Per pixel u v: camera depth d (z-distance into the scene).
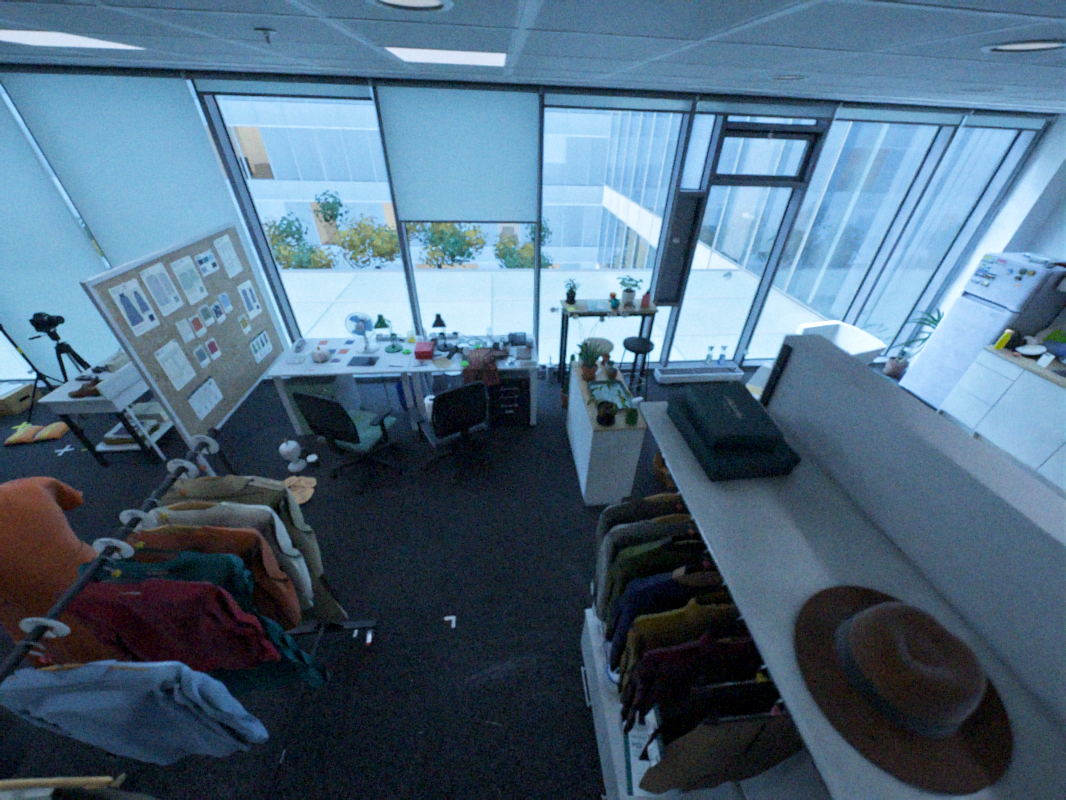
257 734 1.284
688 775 1.143
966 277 4.597
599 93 3.253
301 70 2.729
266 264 3.821
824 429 1.109
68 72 2.837
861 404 0.990
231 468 1.547
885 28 1.045
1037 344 3.844
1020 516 0.687
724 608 1.105
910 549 0.881
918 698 0.585
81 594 1.106
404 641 2.405
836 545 0.899
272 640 1.573
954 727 0.596
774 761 1.184
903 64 1.573
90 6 1.112
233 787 1.857
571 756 1.993
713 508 0.975
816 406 1.135
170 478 1.269
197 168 3.295
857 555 0.879
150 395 4.348
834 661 0.691
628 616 1.281
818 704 0.644
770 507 0.983
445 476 3.516
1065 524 0.667
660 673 1.098
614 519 1.500
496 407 3.925
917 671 0.597
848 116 3.586
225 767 1.913
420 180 3.524
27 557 1.361
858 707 0.638
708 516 0.955
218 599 1.196
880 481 0.947
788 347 1.220
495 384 3.764
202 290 2.936
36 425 3.885
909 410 0.929
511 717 2.116
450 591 2.668
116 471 3.434
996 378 3.897
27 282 3.654
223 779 1.878
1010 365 3.784
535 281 4.223
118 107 3.016
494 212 3.743
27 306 3.775
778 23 1.047
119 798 0.969
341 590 2.648
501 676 2.271
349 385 3.985
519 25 1.184
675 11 0.978
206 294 2.975
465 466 3.624
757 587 0.811
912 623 0.659
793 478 1.067
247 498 1.494
